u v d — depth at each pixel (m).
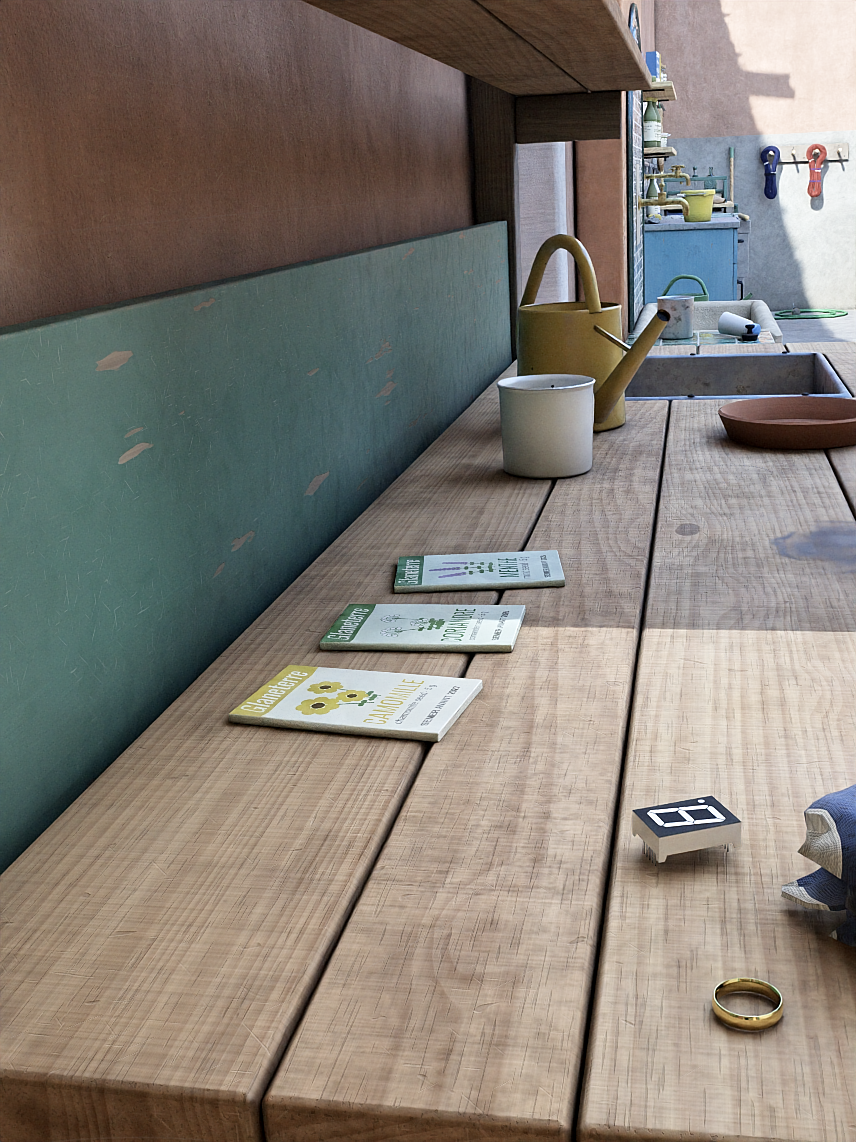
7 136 0.648
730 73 9.953
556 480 1.155
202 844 0.528
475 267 1.689
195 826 0.543
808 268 10.251
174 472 0.722
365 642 0.741
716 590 0.819
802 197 10.109
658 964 0.431
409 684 0.677
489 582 0.842
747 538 0.932
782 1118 0.357
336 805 0.556
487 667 0.707
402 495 1.116
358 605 0.809
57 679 0.591
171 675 0.721
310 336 0.973
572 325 1.318
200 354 0.758
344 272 1.065
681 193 6.413
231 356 0.809
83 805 0.567
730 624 0.756
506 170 1.946
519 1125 0.362
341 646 0.743
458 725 0.633
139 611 0.678
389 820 0.546
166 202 0.844
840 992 0.411
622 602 0.805
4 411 0.544
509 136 1.931
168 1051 0.399
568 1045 0.393
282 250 1.085
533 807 0.546
